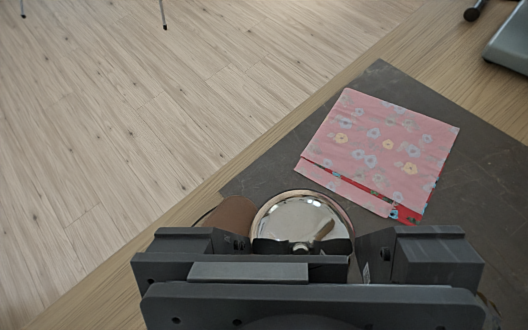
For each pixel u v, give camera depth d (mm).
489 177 378
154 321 95
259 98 1503
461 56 472
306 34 1665
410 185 384
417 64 476
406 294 84
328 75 1512
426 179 385
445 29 502
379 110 439
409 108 439
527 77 439
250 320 90
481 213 360
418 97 446
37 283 1220
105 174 1417
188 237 123
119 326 358
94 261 1230
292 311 87
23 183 1456
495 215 357
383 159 404
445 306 80
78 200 1372
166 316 93
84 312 371
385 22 1627
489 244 343
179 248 117
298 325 84
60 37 1947
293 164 423
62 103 1670
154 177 1374
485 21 498
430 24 511
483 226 353
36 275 1236
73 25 1988
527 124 406
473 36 487
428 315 82
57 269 1235
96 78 1726
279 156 432
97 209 1338
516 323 307
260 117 1449
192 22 1842
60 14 2065
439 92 447
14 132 1617
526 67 420
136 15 1948
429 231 112
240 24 1775
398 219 368
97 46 1856
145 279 110
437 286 93
